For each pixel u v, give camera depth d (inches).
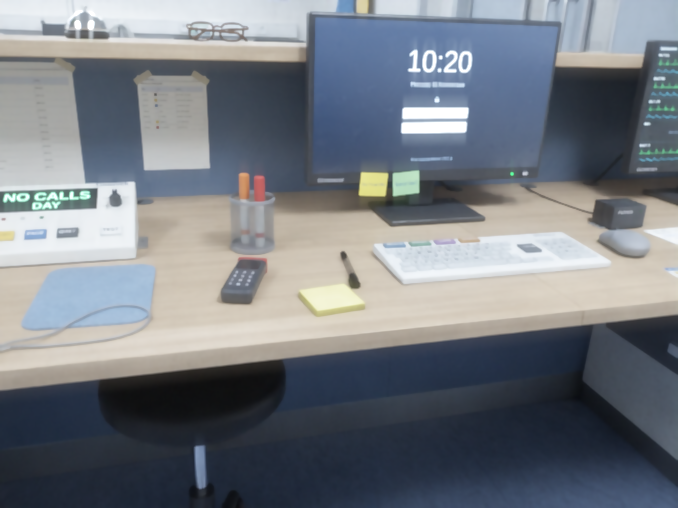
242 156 56.45
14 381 27.86
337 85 46.78
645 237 44.54
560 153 65.64
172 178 55.43
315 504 60.07
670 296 37.84
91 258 39.95
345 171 49.44
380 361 68.98
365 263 41.50
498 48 49.25
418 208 53.08
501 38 49.01
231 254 42.30
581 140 65.78
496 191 61.61
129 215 42.45
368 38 46.14
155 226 47.56
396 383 70.71
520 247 43.47
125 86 51.64
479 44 48.69
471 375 73.35
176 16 223.32
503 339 72.70
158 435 36.72
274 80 54.79
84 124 51.82
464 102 50.12
